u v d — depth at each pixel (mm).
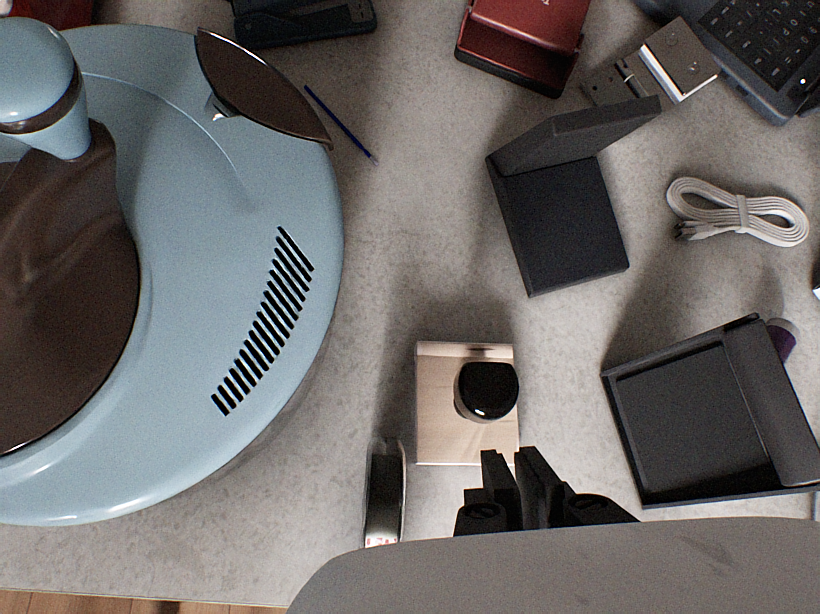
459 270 420
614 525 90
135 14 468
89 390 212
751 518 88
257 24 445
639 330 420
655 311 427
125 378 219
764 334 299
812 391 419
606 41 516
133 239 237
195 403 224
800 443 284
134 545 335
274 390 234
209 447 223
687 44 478
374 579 78
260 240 249
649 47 484
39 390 207
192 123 265
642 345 416
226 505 348
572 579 68
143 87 268
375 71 475
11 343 208
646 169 472
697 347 349
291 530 347
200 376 227
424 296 410
